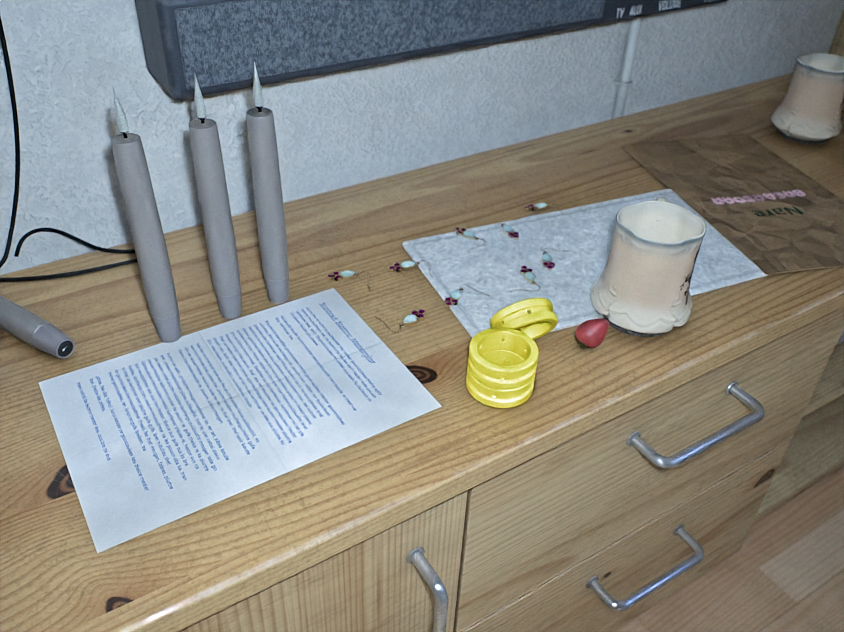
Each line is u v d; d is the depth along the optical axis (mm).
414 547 562
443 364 613
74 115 691
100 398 570
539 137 969
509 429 557
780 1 1142
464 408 573
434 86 887
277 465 523
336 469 522
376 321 655
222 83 649
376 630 599
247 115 568
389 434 550
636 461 691
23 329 602
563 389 593
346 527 486
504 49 913
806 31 1217
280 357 613
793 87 957
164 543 471
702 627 1007
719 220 803
